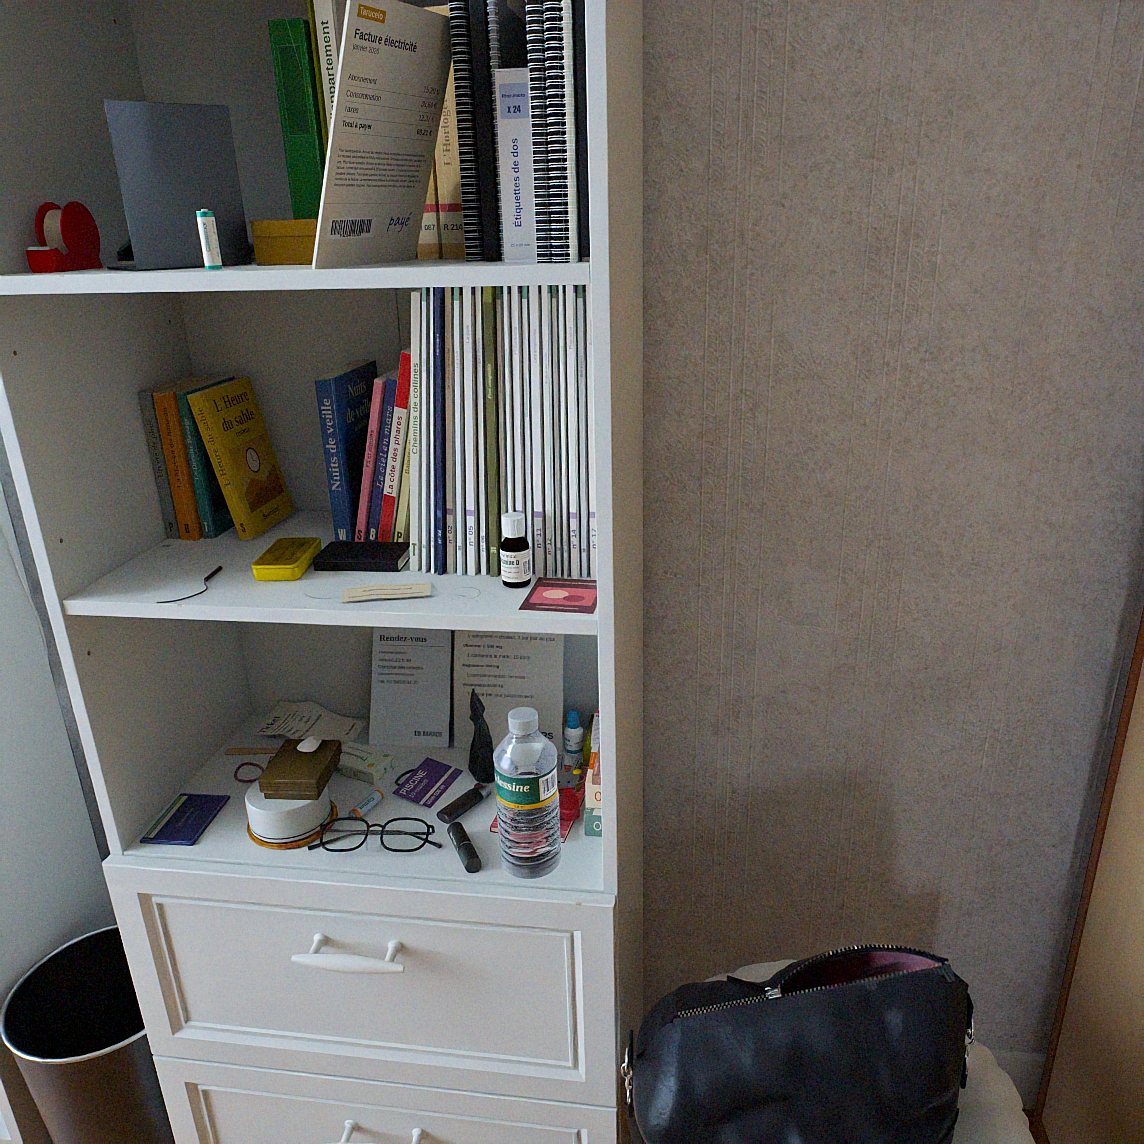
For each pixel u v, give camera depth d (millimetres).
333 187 757
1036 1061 1401
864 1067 868
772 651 1227
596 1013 1015
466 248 843
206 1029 1128
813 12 956
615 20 734
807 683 1237
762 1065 884
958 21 941
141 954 1086
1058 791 1241
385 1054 1093
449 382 909
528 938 1000
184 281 804
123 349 1034
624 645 967
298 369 1151
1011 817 1265
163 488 1098
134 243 835
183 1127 1192
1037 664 1180
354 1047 1100
